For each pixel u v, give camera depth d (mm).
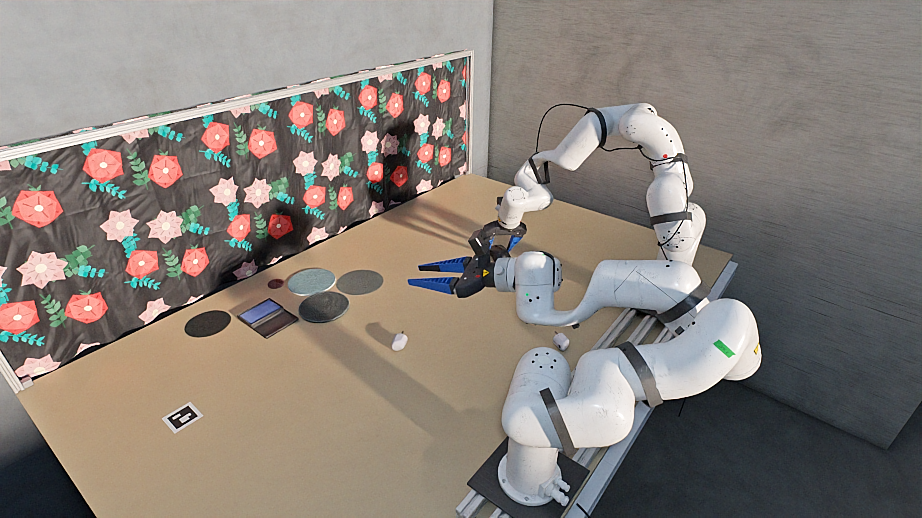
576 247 1838
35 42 1159
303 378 1269
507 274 1045
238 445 1098
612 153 2211
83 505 1643
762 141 1811
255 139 1529
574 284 1636
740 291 2084
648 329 1400
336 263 1730
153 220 1366
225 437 1115
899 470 1882
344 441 1109
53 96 1218
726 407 2133
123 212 1311
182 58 1403
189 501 986
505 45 2345
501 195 2217
